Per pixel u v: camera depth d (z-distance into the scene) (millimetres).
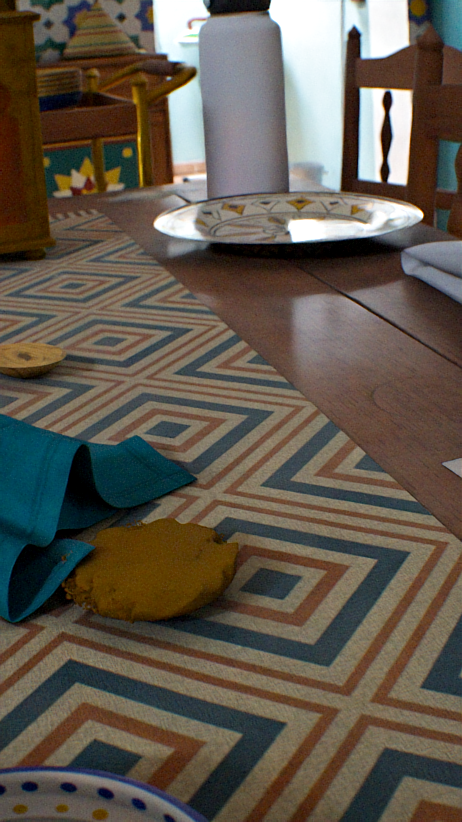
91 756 275
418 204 1131
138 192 1189
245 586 360
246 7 987
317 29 4634
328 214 950
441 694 293
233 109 1017
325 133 4789
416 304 686
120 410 527
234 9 987
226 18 993
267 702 296
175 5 5814
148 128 1411
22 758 275
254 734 282
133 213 1062
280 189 1062
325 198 977
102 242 923
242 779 264
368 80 1872
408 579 357
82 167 3107
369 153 4349
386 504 413
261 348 615
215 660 318
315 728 283
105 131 1394
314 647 322
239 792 259
